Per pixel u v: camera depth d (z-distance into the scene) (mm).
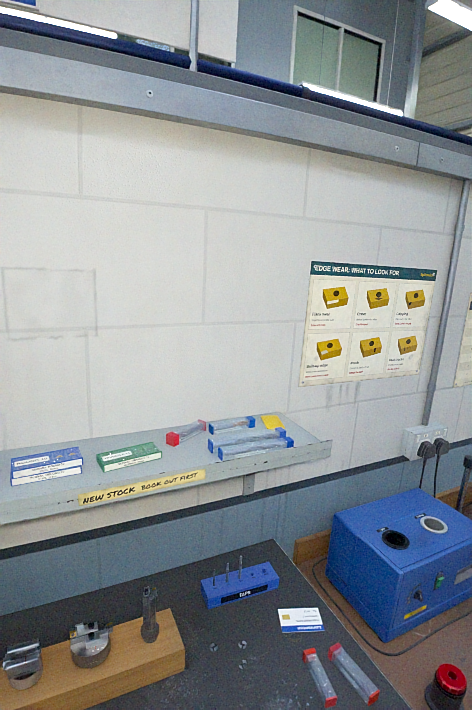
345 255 916
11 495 570
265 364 895
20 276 643
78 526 797
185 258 756
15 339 663
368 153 830
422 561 826
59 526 779
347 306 952
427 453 1122
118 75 599
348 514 974
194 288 778
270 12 4805
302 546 1065
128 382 768
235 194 766
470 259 1109
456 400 1245
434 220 1011
